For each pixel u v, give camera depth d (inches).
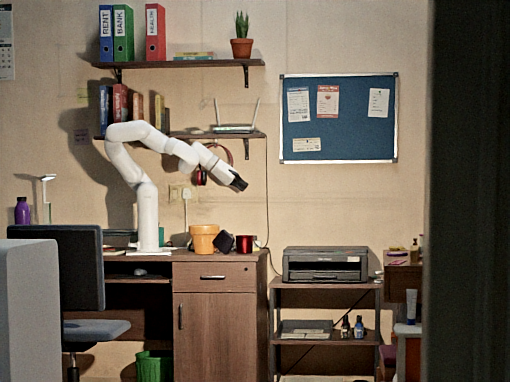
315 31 217.27
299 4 216.88
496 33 34.93
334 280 209.73
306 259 209.62
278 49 218.71
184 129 223.51
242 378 207.22
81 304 193.01
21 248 167.44
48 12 223.43
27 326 170.45
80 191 228.21
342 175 220.86
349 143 219.19
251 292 204.58
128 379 232.64
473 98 35.75
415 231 220.70
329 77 217.74
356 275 208.78
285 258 210.10
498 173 35.65
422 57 215.43
